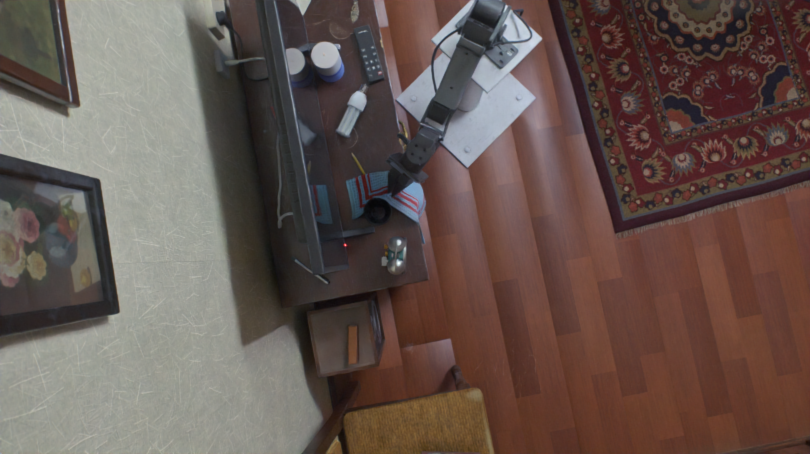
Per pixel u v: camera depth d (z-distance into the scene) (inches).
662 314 83.48
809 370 82.83
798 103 85.88
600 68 86.28
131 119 34.37
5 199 21.27
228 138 54.38
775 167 85.04
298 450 57.62
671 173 84.93
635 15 87.00
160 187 36.65
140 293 31.28
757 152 85.23
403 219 60.13
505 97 85.71
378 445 63.44
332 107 61.15
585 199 84.91
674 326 83.33
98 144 29.90
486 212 84.71
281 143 46.91
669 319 83.42
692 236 84.47
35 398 21.54
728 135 85.44
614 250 84.26
